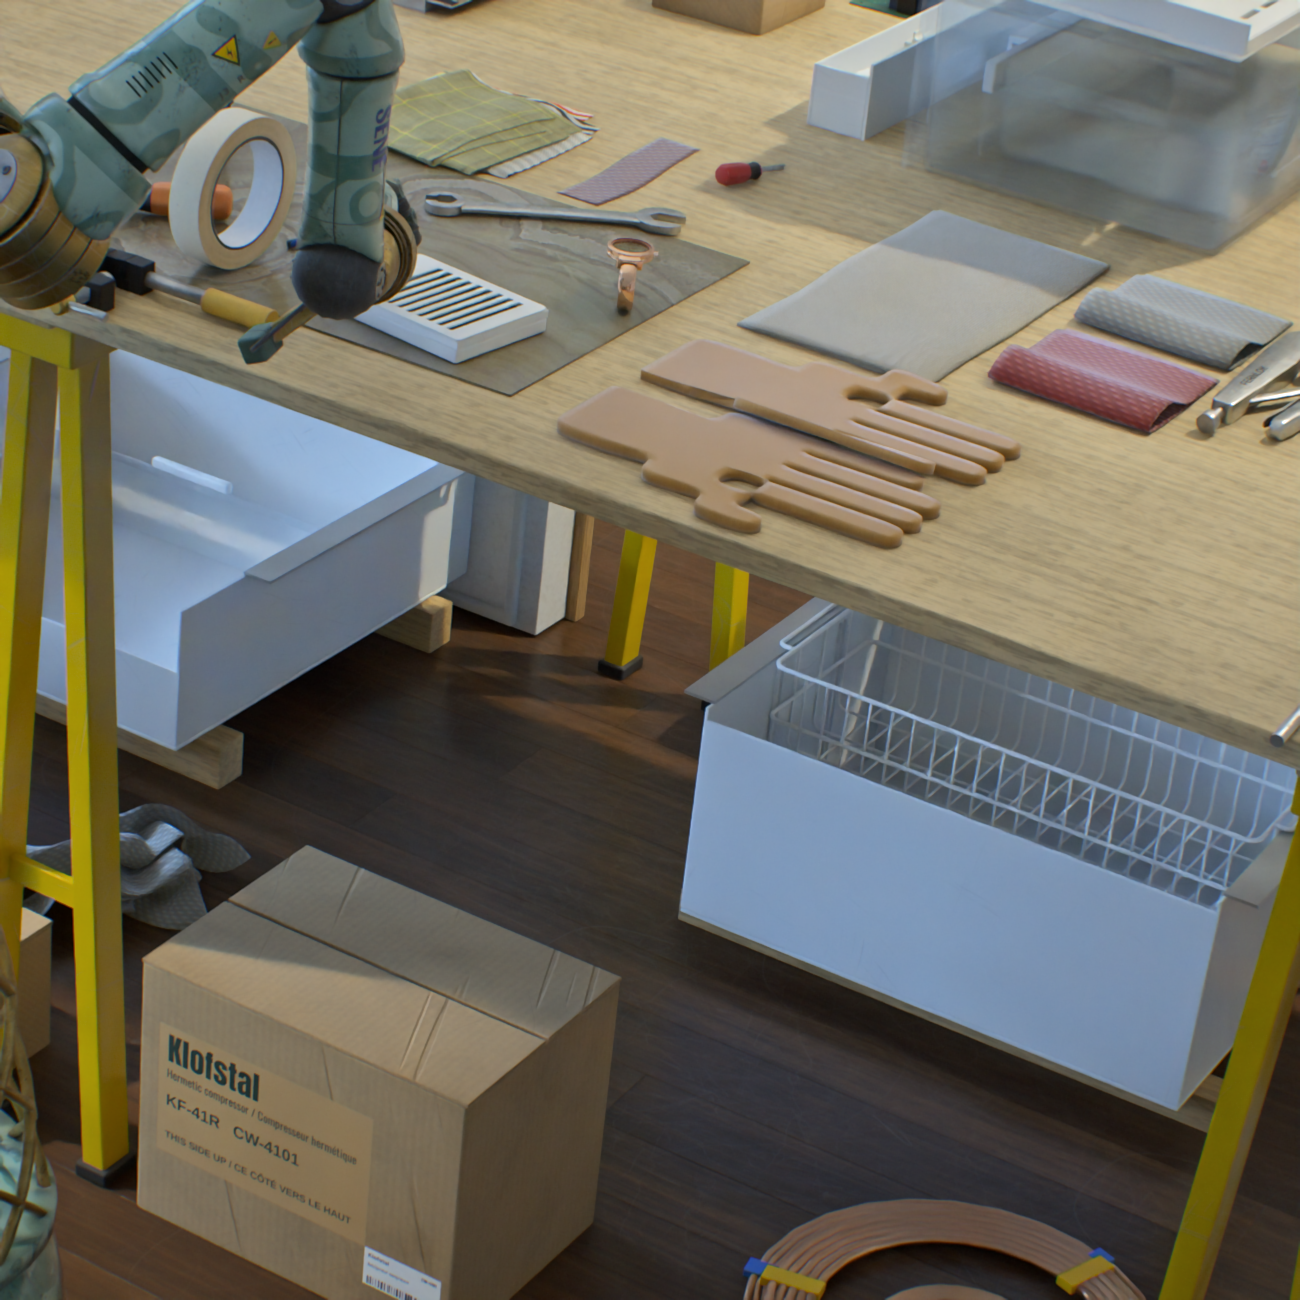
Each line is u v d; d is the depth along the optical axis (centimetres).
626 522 216.2
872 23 305.4
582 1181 277.2
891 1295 277.3
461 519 364.9
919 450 225.0
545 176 264.1
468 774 342.8
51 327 244.1
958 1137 297.2
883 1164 292.8
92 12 288.6
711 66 290.7
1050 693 332.6
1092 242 263.2
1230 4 263.7
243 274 241.4
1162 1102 297.2
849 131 278.6
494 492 364.5
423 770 342.6
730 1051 305.3
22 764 269.8
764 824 308.9
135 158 196.5
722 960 318.0
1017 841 295.5
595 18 299.1
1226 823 327.5
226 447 375.9
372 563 351.8
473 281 239.3
